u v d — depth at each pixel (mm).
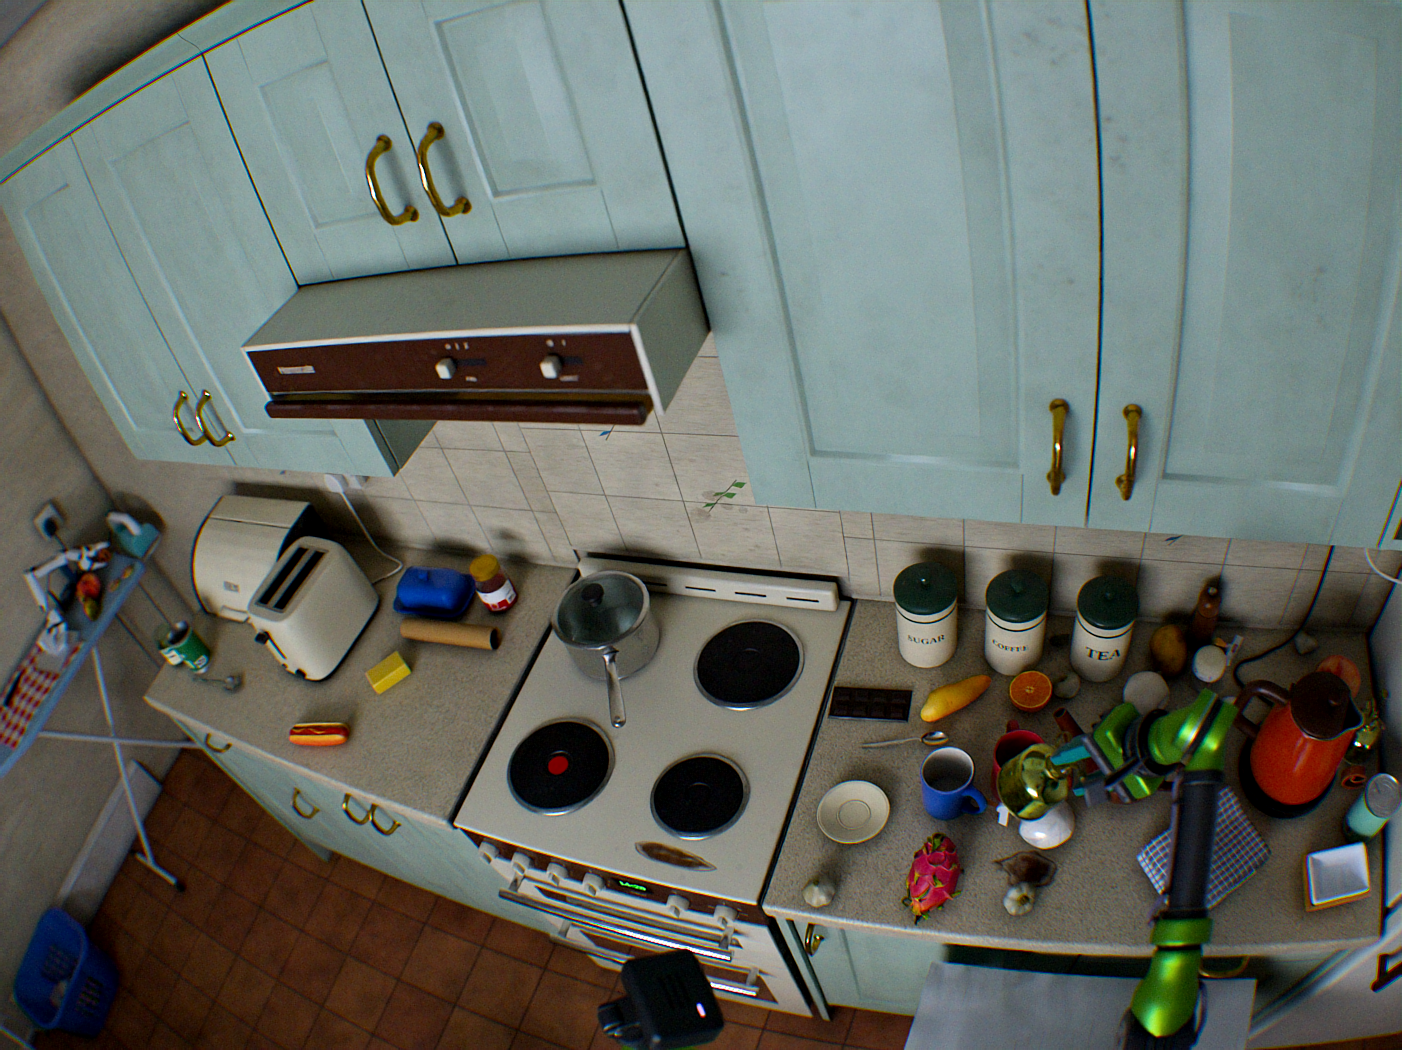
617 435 1508
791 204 777
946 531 1418
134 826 2568
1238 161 582
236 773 2058
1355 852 924
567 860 1351
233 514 1939
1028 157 661
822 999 1669
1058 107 619
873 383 886
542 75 752
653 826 1353
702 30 673
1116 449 833
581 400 835
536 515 1738
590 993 1980
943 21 603
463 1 706
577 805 1404
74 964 2133
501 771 1488
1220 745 671
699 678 1545
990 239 735
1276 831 1039
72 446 2378
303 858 2425
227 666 1816
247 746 1630
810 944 1272
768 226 802
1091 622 1257
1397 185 521
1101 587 1285
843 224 771
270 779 1926
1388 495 723
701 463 1491
